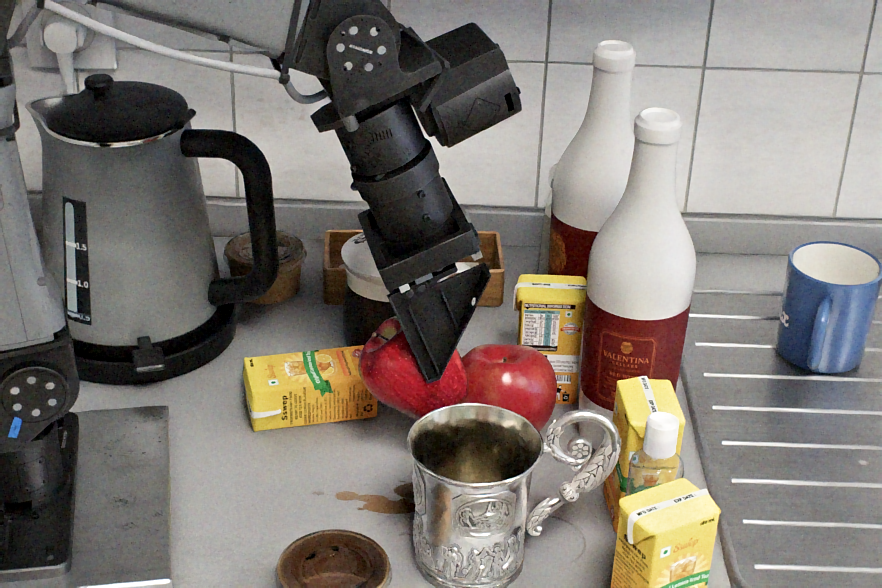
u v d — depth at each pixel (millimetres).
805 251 1255
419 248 988
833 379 1233
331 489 1086
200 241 1203
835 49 1326
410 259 982
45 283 948
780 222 1412
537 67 1340
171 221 1167
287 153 1390
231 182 1408
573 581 1004
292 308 1317
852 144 1375
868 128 1366
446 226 1005
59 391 971
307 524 1049
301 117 1371
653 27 1318
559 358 1169
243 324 1290
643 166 1021
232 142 1148
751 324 1310
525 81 1348
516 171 1396
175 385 1202
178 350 1215
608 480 1071
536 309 1145
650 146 1011
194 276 1203
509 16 1315
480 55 952
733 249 1428
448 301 1013
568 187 1172
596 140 1157
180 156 1159
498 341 1277
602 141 1155
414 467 971
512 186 1404
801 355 1237
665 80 1345
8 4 826
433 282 1096
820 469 1122
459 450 1018
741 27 1317
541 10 1312
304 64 916
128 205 1142
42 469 1013
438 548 976
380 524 1052
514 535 977
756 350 1272
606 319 1068
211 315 1237
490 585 986
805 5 1305
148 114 1144
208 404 1179
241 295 1217
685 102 1356
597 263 1059
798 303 1219
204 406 1176
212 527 1043
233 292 1218
